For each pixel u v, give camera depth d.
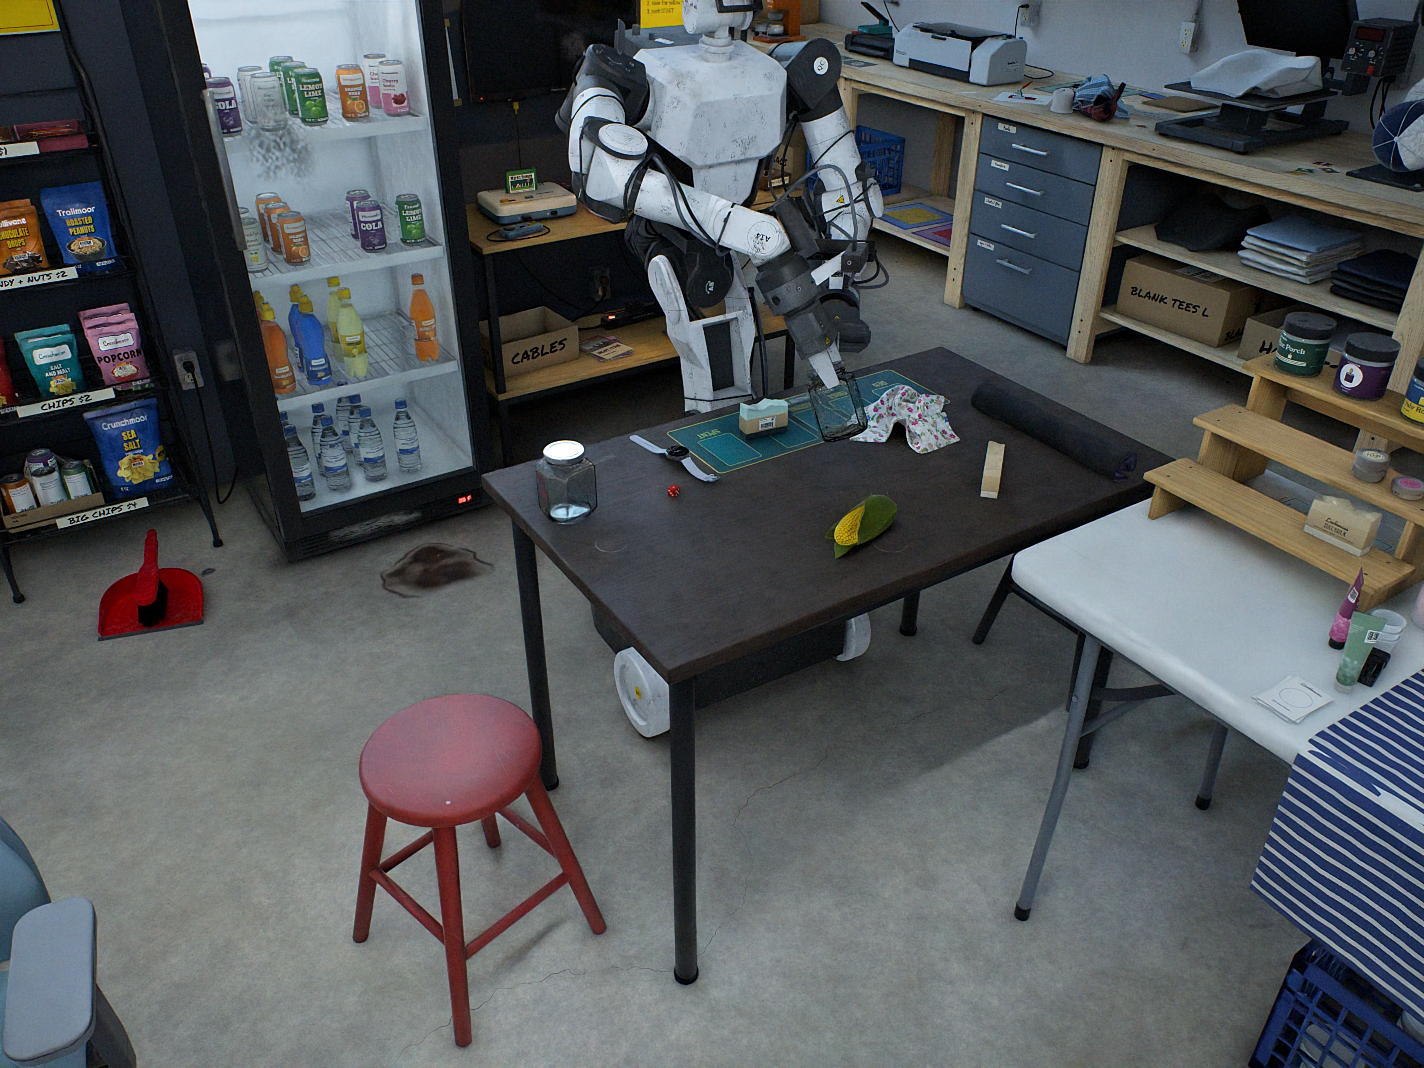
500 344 3.260
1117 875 2.190
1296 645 1.599
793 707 2.606
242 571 3.080
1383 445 3.378
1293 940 2.063
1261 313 3.955
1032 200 4.245
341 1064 1.856
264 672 2.714
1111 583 1.730
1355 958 1.447
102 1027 1.331
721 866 2.209
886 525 1.821
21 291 2.721
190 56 2.373
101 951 2.042
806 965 2.017
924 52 4.686
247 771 2.430
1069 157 4.046
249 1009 1.942
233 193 2.483
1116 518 1.892
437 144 2.739
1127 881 2.178
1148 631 1.627
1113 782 2.402
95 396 2.885
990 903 2.133
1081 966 2.016
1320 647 1.595
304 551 3.070
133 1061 1.425
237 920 2.100
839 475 2.016
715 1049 1.879
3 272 2.717
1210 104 4.162
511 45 3.278
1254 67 3.738
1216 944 2.055
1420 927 1.355
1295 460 1.749
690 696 1.647
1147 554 1.798
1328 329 1.786
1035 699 2.630
